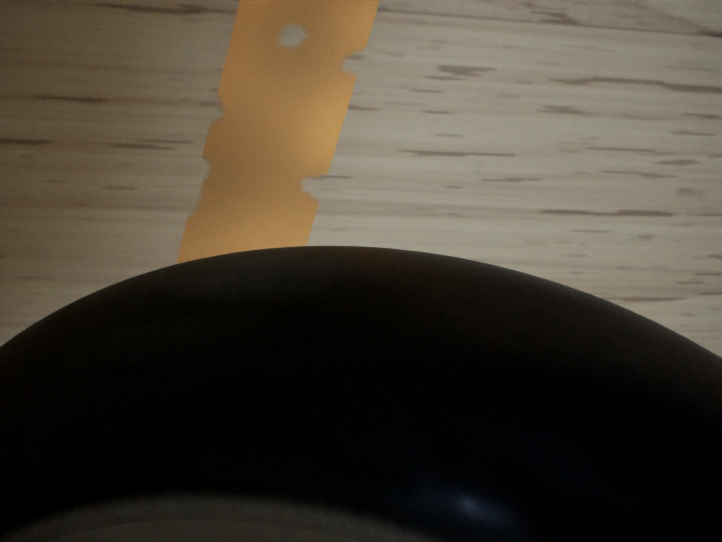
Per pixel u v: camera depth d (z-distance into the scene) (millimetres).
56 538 100
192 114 221
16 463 102
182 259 237
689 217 263
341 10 217
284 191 234
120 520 98
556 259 260
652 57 239
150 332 101
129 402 99
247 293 101
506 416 93
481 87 233
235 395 96
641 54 238
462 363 95
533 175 247
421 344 95
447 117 235
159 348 100
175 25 211
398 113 231
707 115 249
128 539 98
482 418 93
